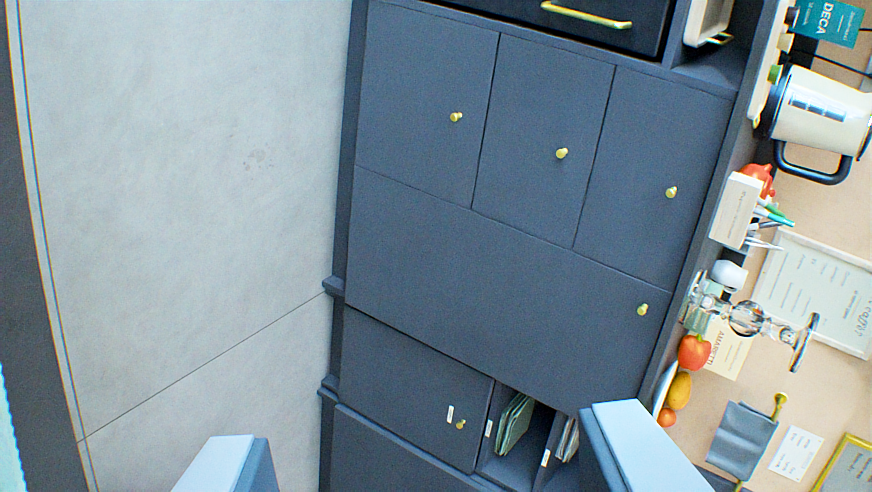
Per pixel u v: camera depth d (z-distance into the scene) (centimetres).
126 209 125.0
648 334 140.0
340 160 176.7
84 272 121.3
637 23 119.6
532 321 154.6
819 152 152.8
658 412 181.6
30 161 104.1
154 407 150.0
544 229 144.8
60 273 116.7
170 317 145.1
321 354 204.1
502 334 160.4
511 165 143.6
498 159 144.8
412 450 193.1
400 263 169.7
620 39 122.3
